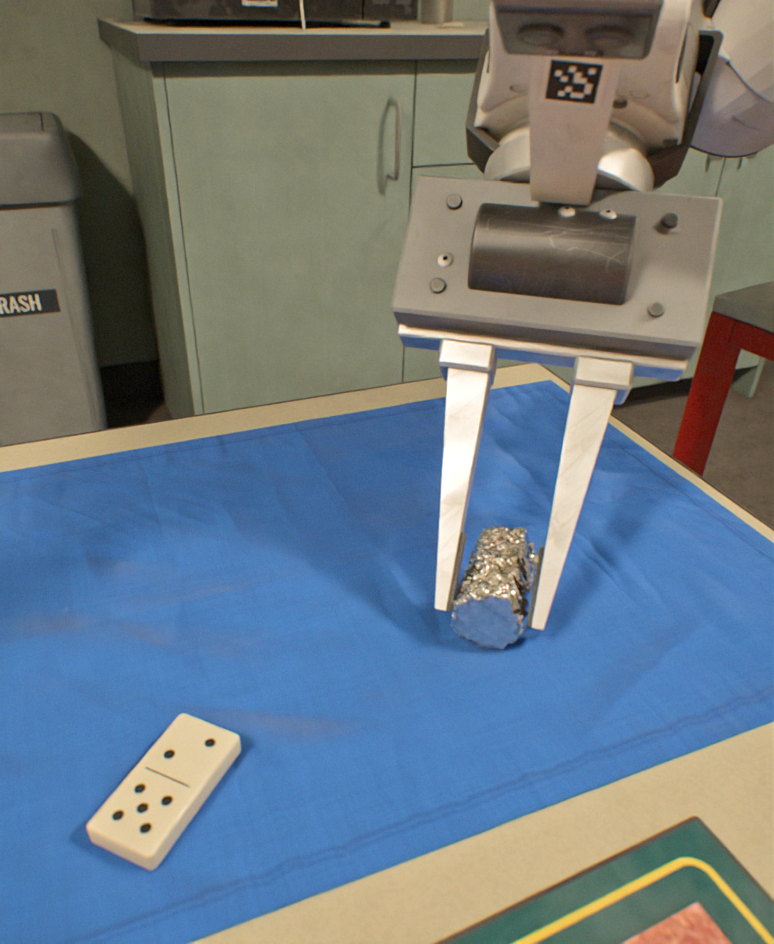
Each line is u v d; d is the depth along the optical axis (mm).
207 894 218
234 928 211
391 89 1368
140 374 2078
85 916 213
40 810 240
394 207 1485
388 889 222
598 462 425
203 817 239
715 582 340
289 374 1588
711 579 341
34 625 308
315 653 299
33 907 214
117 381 2064
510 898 220
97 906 215
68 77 1671
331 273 1507
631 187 296
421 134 1430
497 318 298
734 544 364
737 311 704
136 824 227
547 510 384
